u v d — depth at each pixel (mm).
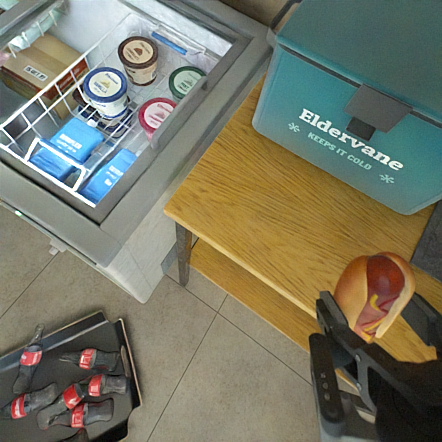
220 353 1311
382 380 228
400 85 448
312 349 245
